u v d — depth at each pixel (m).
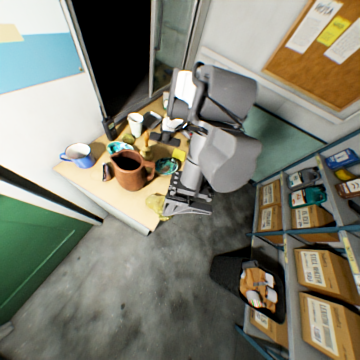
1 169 0.419
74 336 0.846
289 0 0.764
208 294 1.154
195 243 1.351
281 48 0.901
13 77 0.292
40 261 0.799
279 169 1.624
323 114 1.045
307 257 0.934
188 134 0.780
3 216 0.464
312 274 0.864
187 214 1.495
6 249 0.554
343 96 0.933
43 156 0.441
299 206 1.213
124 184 0.438
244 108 0.151
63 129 0.454
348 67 0.833
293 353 0.707
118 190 0.513
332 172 1.123
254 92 0.143
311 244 1.120
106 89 0.803
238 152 0.116
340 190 0.970
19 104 0.325
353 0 0.676
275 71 0.997
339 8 0.708
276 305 0.865
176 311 1.040
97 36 3.119
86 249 1.092
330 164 1.145
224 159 0.121
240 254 1.416
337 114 1.024
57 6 0.296
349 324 0.647
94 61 2.731
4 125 0.320
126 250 1.162
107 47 3.149
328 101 0.986
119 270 1.078
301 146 1.312
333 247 1.029
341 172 1.072
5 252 0.557
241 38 0.961
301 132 1.223
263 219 1.480
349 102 0.941
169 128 0.545
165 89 1.003
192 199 1.616
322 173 1.100
